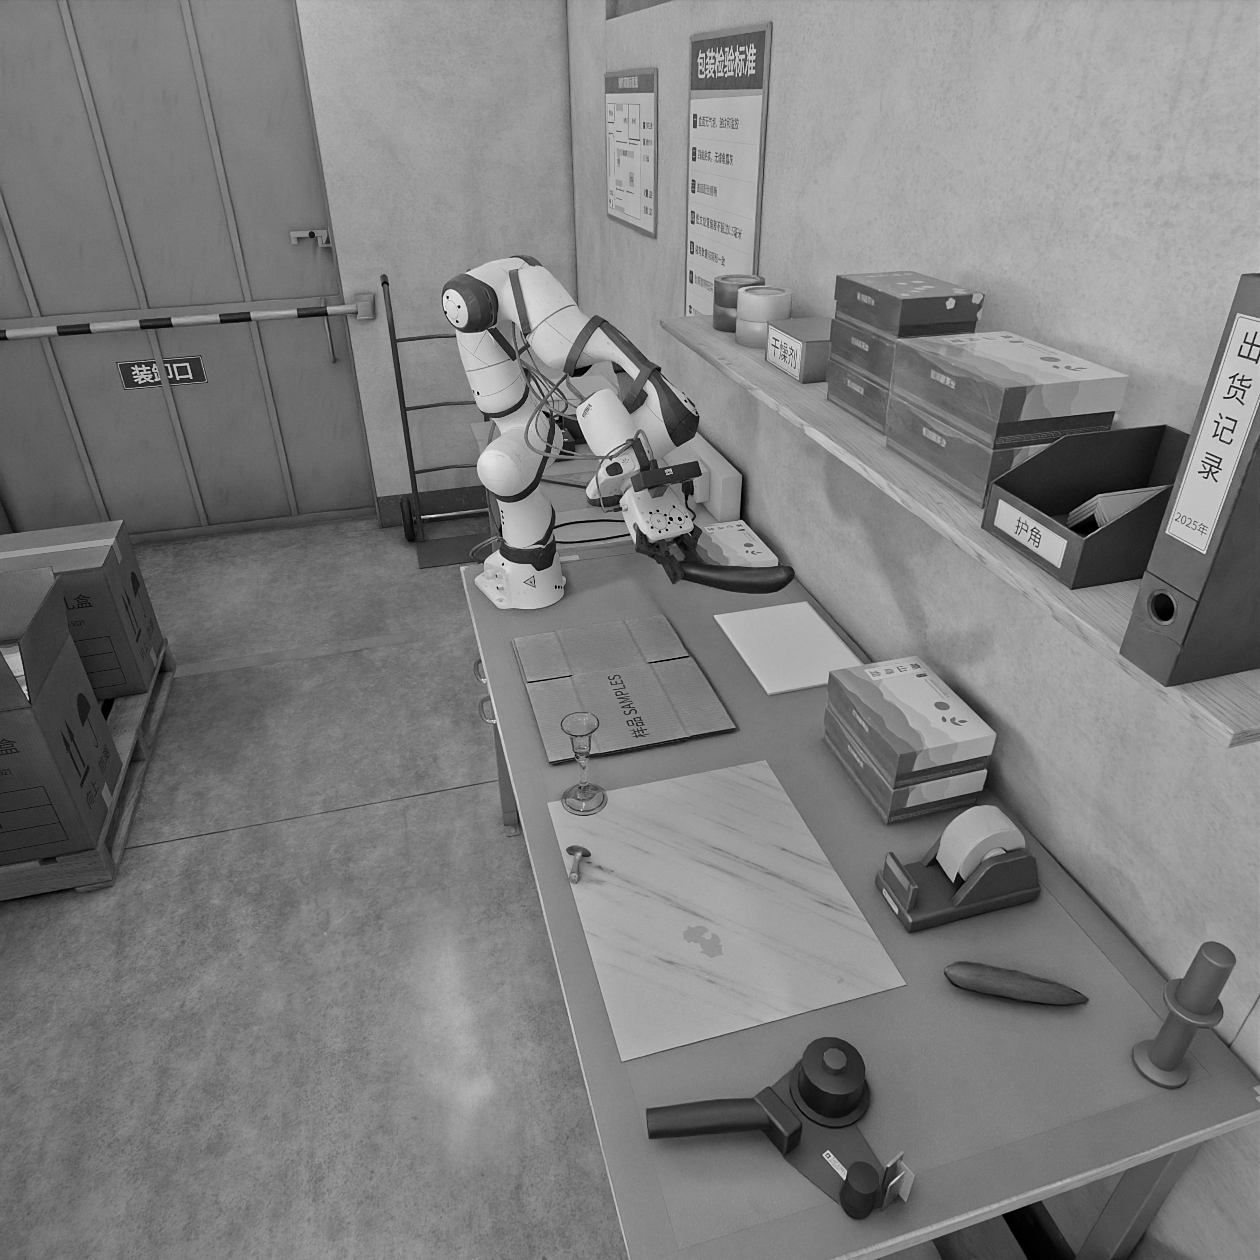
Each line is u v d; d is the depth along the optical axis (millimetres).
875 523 1696
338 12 3164
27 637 1978
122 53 3162
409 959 2108
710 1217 889
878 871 1249
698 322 1866
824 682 1689
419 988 2038
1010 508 929
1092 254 1083
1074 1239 1404
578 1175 1679
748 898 1244
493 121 3476
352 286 3638
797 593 1998
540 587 1934
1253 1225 1052
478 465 1747
